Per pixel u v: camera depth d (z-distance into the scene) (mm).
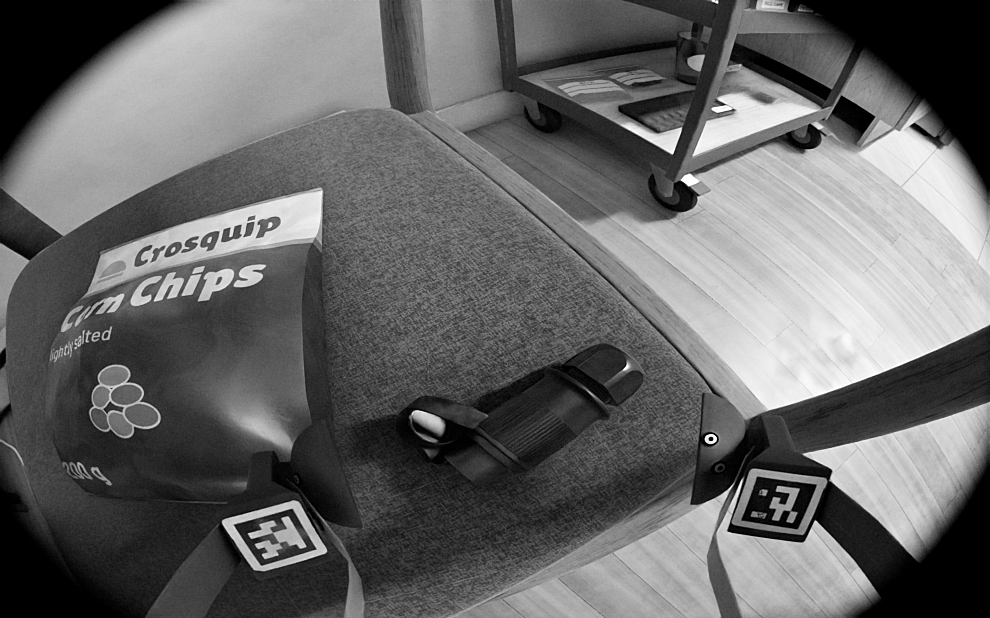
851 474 530
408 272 212
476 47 663
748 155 824
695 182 659
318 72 566
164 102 452
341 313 205
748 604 456
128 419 146
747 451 103
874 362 606
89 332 161
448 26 583
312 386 171
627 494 163
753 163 812
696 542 520
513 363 190
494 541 158
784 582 464
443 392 186
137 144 490
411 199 232
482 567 153
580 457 171
